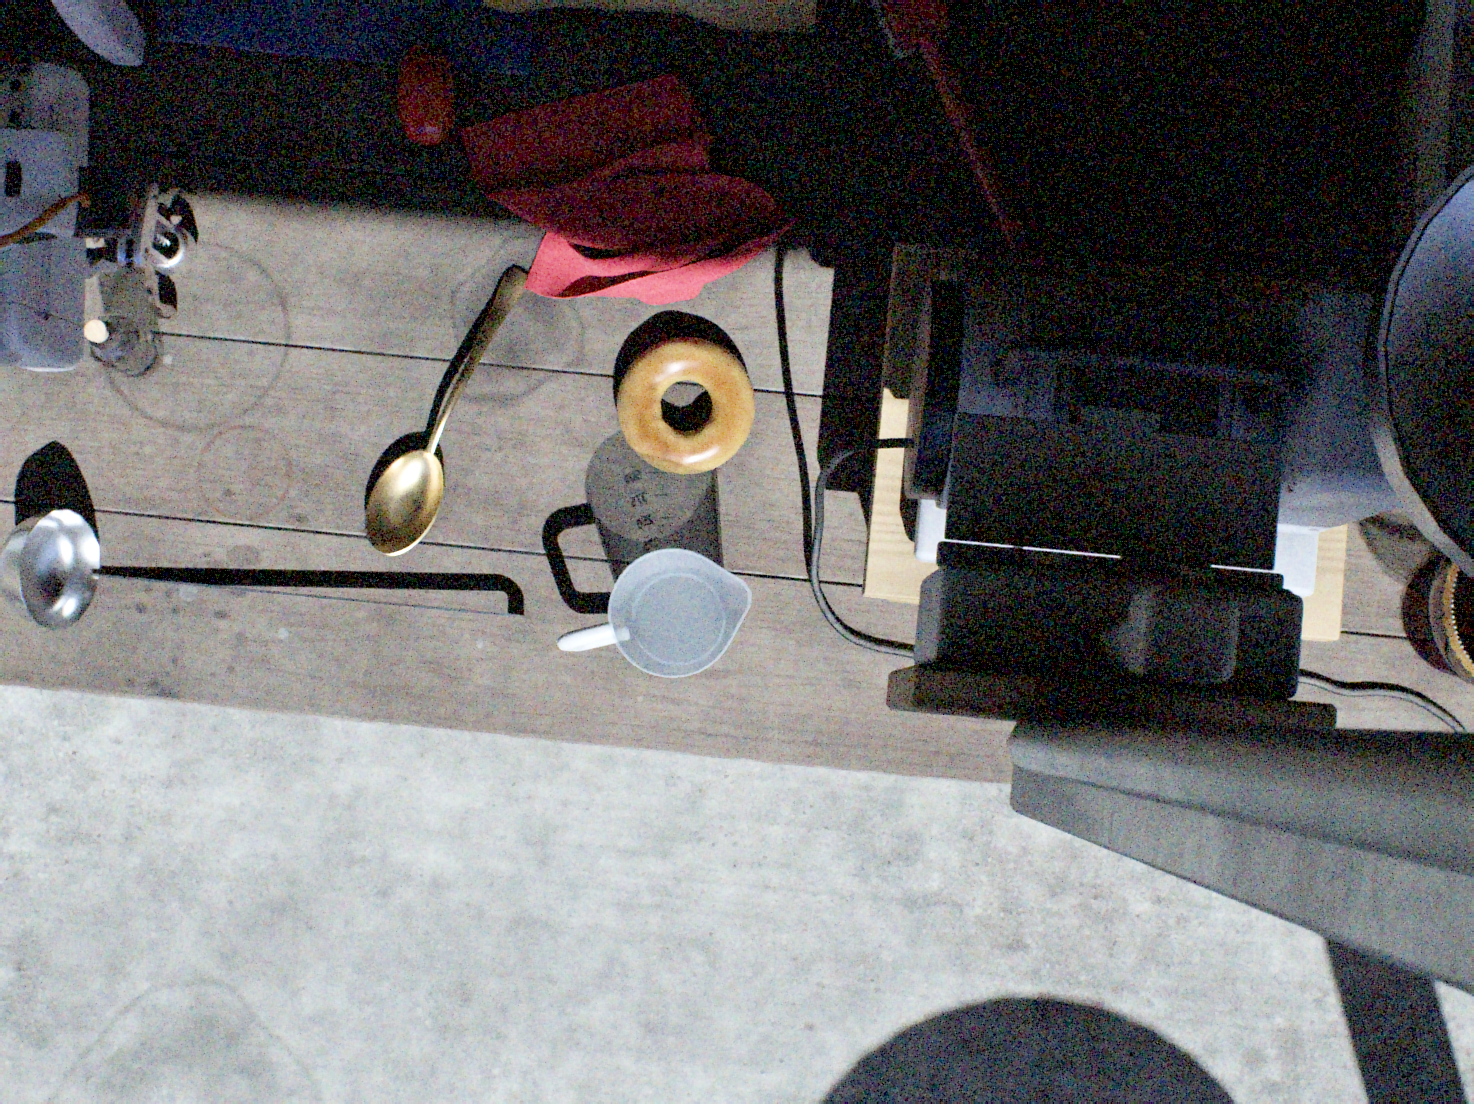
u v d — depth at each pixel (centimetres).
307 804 218.4
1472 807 25.3
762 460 145.4
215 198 147.3
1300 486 108.7
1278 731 37.7
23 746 219.0
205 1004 216.4
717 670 144.0
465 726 143.6
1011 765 143.3
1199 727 44.4
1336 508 113.1
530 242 146.9
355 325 146.4
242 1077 215.7
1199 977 216.7
